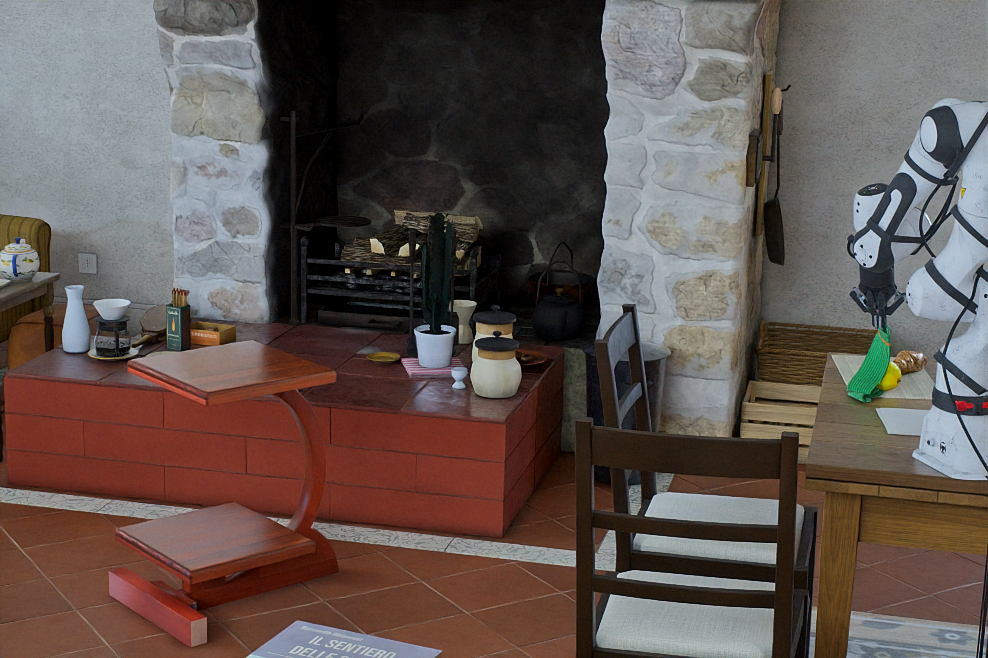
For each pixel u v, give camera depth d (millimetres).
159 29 5803
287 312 6207
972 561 4986
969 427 3338
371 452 5101
